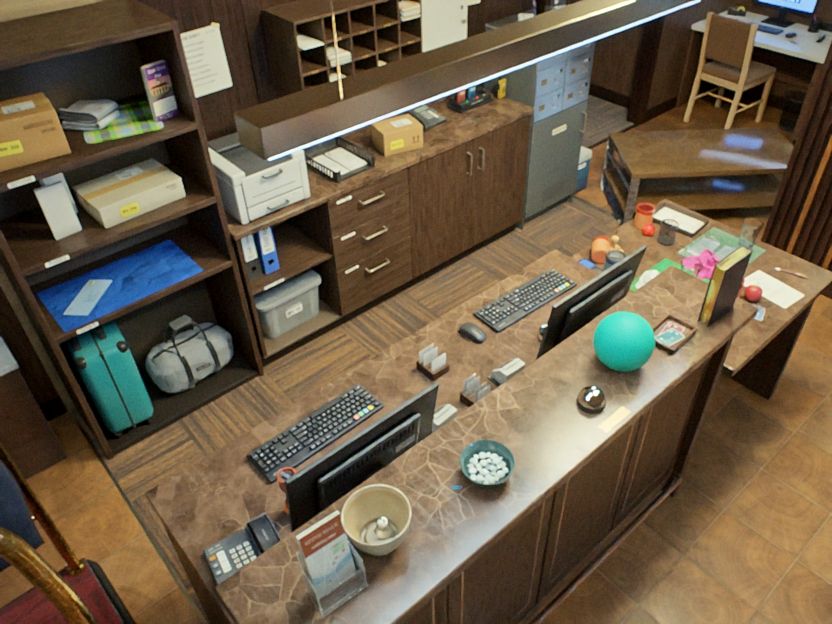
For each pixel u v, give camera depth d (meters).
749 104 6.231
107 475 3.135
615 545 2.589
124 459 3.204
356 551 1.622
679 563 2.765
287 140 1.073
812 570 2.735
